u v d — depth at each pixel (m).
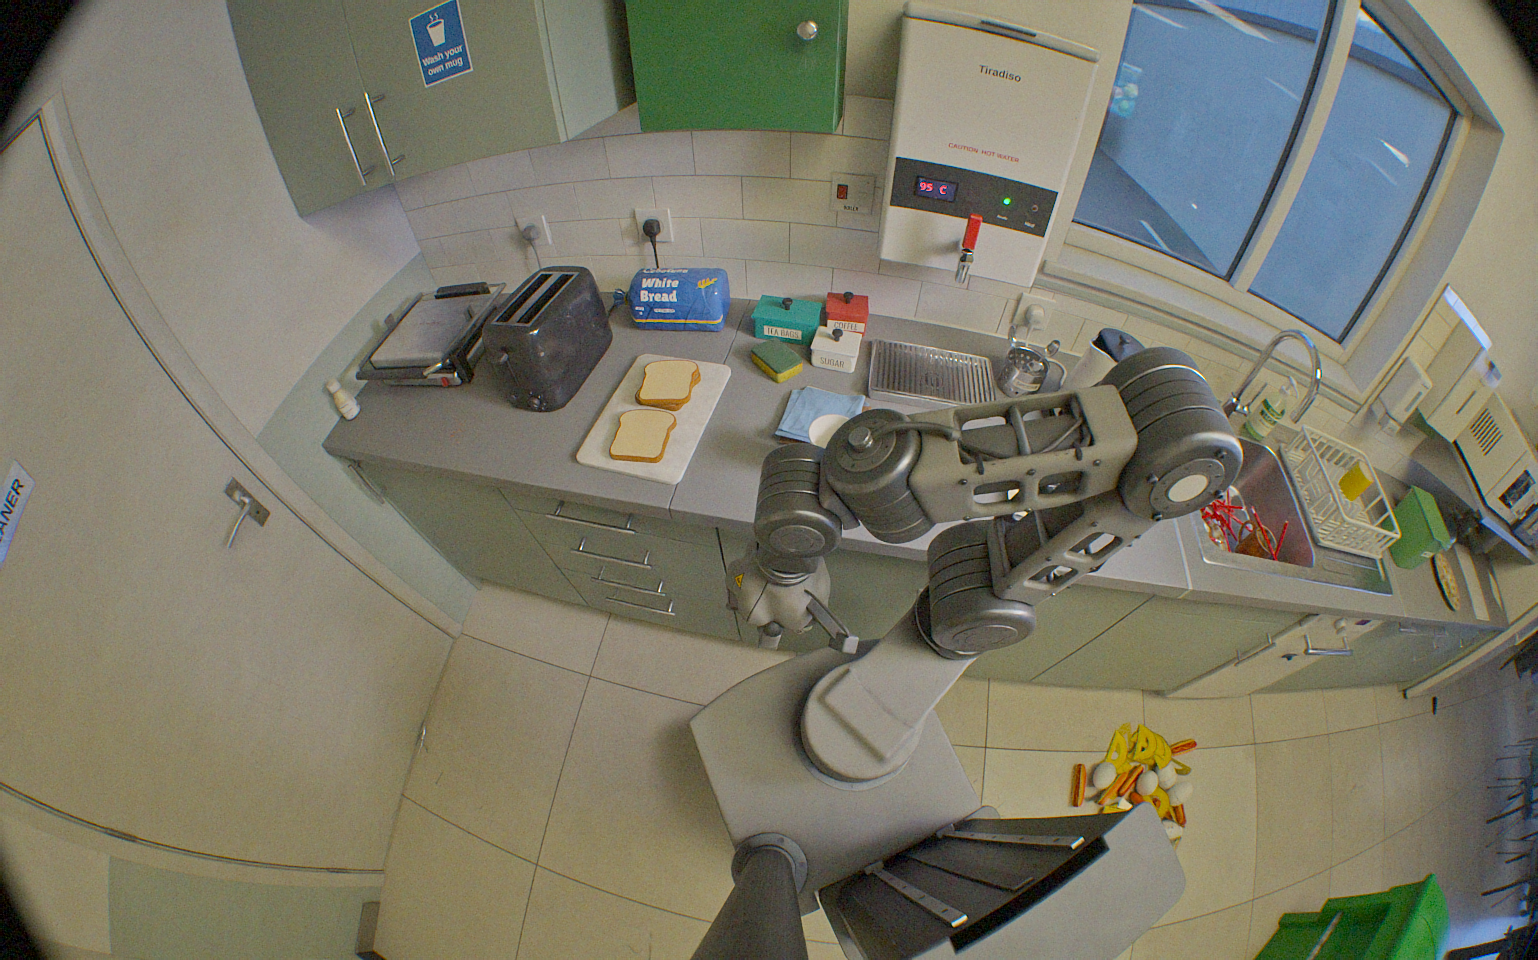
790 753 0.559
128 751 0.279
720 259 1.056
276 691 0.765
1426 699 1.080
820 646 1.352
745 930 0.150
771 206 0.926
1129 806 1.187
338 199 0.625
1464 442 0.503
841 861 0.484
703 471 0.842
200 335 0.487
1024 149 0.587
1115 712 1.416
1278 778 1.152
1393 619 0.626
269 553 0.767
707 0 0.488
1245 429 0.941
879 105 0.708
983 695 1.486
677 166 0.873
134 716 0.321
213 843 0.440
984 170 0.636
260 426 0.704
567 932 1.047
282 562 0.809
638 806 1.295
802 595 0.477
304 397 0.824
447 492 1.033
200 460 0.547
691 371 0.930
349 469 1.016
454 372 0.944
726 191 0.911
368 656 1.124
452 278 1.175
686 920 1.103
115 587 0.322
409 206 0.963
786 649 1.430
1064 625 0.993
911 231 0.760
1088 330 0.989
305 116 0.450
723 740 0.567
